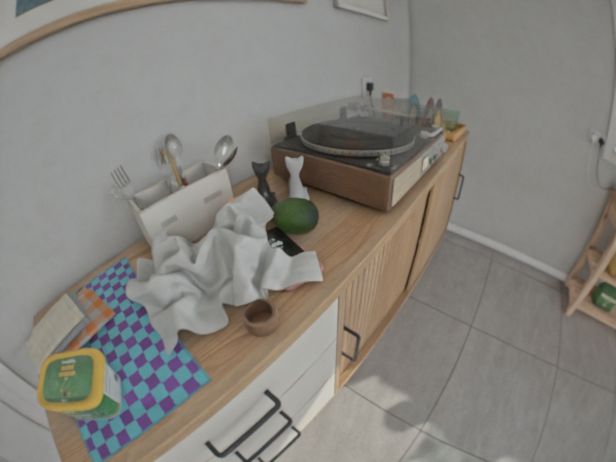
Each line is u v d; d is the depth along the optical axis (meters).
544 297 1.096
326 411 0.876
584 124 0.701
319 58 0.758
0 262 0.268
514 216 1.294
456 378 0.892
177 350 0.312
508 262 1.374
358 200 0.541
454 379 0.891
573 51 0.535
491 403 0.749
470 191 1.454
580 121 0.714
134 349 0.309
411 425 0.775
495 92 1.025
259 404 0.361
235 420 0.322
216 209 0.528
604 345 0.675
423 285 1.342
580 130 0.738
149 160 0.502
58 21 0.193
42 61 0.222
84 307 0.361
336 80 0.866
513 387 0.769
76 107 0.327
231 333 0.336
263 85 0.651
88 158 0.389
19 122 0.237
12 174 0.259
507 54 0.847
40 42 0.196
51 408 0.157
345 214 0.542
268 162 0.523
